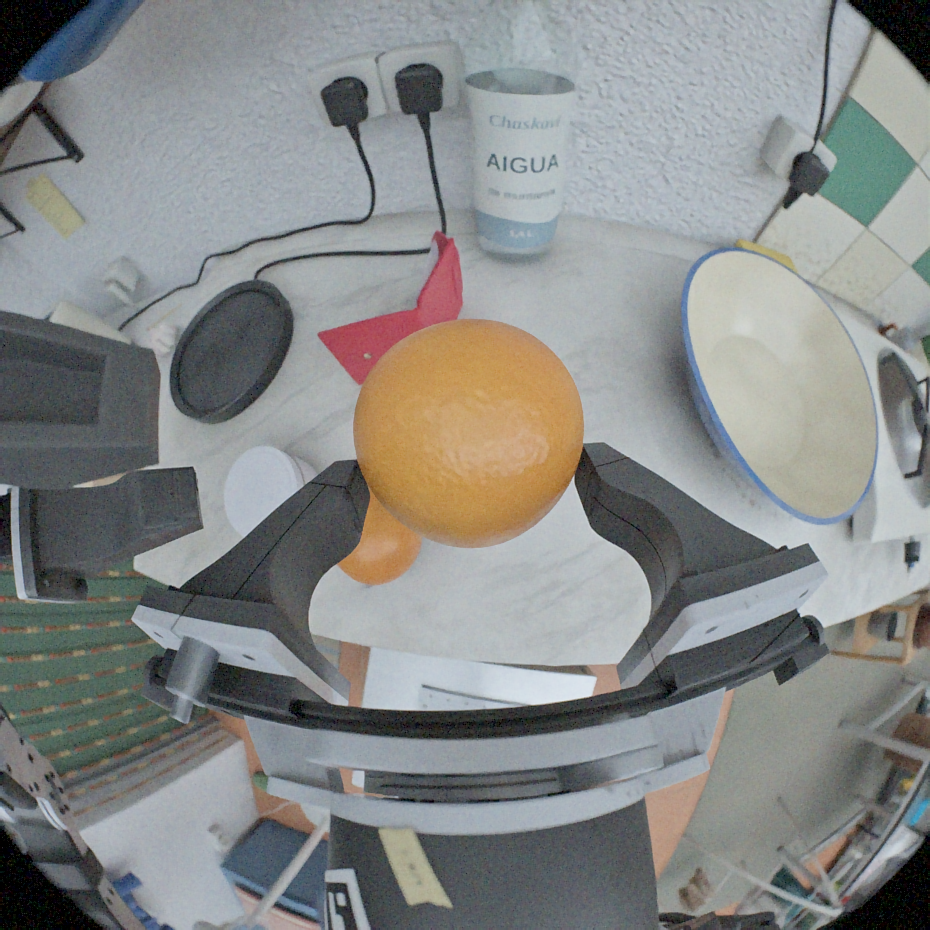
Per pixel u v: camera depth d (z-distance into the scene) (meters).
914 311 0.220
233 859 0.512
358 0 0.098
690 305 0.246
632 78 0.164
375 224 0.373
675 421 0.293
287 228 0.392
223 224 0.359
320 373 0.328
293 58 0.147
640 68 0.150
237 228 0.374
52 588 0.051
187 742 0.702
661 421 0.294
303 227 0.378
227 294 0.348
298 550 0.092
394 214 0.375
